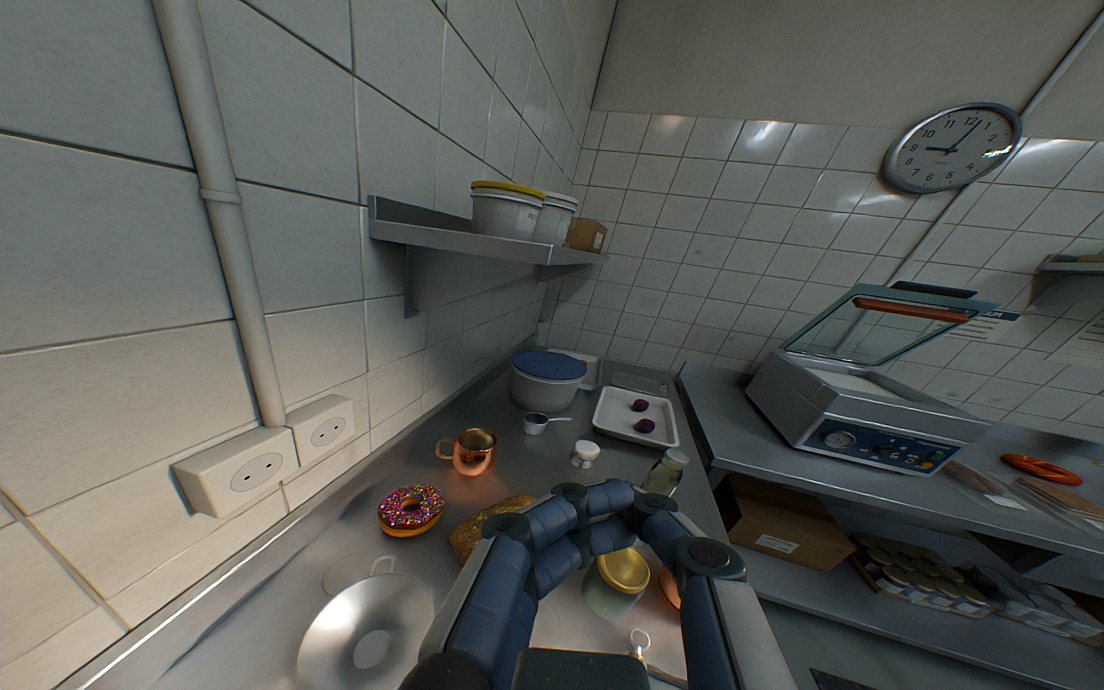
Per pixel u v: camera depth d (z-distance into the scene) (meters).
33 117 0.167
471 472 0.625
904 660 1.052
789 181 1.082
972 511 0.770
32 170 0.172
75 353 0.208
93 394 0.222
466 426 0.816
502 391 1.036
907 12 0.869
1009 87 0.879
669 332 1.406
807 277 1.186
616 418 0.962
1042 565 0.751
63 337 0.201
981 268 1.053
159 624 0.303
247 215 0.271
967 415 0.800
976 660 0.938
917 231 1.053
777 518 1.162
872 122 0.975
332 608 0.357
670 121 1.095
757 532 1.161
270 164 0.274
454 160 0.509
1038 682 0.914
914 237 1.061
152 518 0.283
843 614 1.012
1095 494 0.933
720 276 1.260
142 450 0.259
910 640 0.969
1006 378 1.162
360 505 0.544
